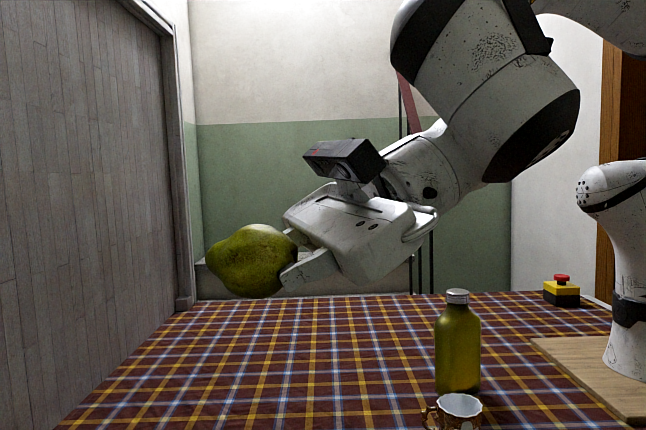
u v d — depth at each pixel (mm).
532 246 1874
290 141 2028
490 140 337
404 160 392
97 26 857
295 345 962
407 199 395
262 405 721
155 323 1089
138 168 1023
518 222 1998
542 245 1789
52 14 713
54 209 699
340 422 664
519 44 326
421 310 1161
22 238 623
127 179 963
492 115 328
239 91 2002
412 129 1607
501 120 325
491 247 2087
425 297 1274
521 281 1991
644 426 625
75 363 741
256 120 2017
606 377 745
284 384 788
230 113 2013
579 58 1490
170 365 885
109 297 865
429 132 418
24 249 626
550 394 720
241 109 2011
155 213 1115
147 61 1100
